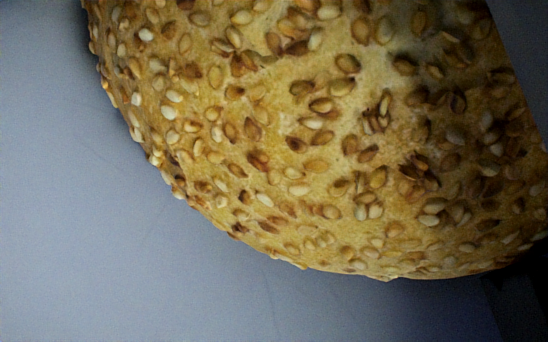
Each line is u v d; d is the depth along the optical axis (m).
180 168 0.098
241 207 0.096
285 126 0.088
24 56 0.118
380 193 0.090
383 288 0.117
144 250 0.116
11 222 0.115
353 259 0.098
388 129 0.087
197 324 0.115
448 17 0.085
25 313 0.114
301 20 0.086
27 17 0.118
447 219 0.091
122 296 0.115
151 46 0.093
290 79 0.086
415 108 0.086
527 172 0.090
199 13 0.088
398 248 0.095
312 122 0.087
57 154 0.116
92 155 0.117
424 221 0.091
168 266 0.116
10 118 0.117
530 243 0.097
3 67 0.117
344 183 0.089
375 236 0.094
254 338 0.115
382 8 0.084
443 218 0.091
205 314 0.115
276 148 0.089
